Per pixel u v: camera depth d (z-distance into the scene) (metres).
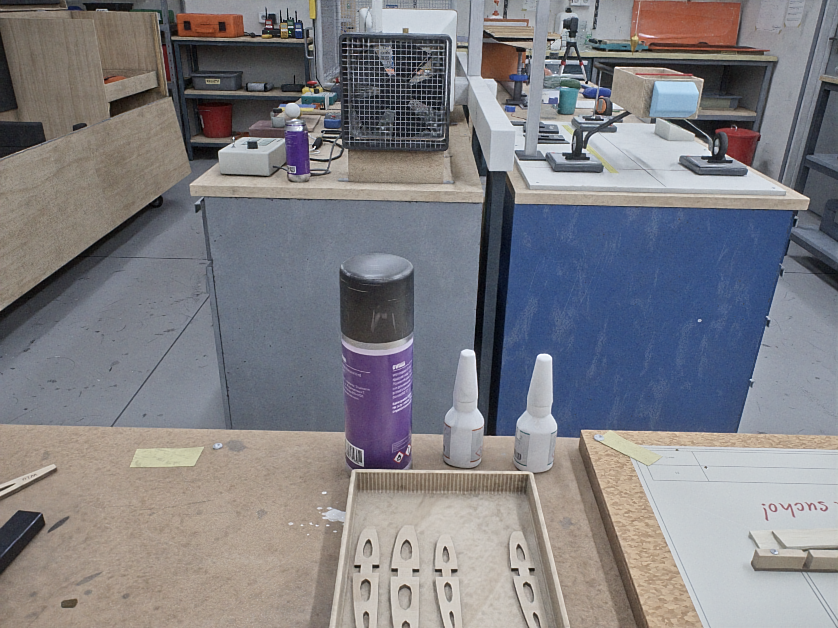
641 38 5.183
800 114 4.336
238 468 0.514
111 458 0.522
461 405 0.499
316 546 0.443
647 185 1.539
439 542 0.439
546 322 1.649
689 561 0.413
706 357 1.686
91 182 3.030
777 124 4.619
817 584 0.399
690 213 1.528
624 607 0.403
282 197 1.520
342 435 0.556
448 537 0.443
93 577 0.415
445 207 1.528
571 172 1.641
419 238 1.560
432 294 1.621
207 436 0.551
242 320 1.656
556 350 1.682
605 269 1.588
